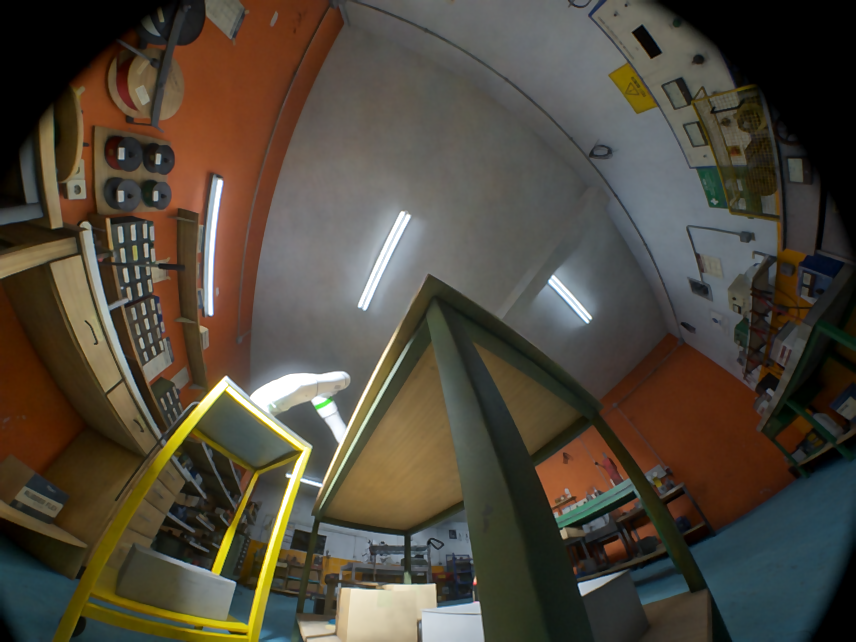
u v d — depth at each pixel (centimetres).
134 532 63.7
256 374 306.0
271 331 259.7
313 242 192.3
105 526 45.1
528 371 48.7
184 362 144.6
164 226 70.9
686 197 65.9
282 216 169.1
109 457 61.5
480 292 236.8
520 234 189.0
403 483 93.2
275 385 75.7
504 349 44.7
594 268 204.1
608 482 294.4
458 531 780.5
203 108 41.7
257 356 284.2
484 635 7.1
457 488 98.7
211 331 170.1
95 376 38.9
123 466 65.0
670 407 231.4
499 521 9.9
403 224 180.8
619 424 310.1
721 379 162.1
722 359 153.5
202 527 199.9
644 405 274.6
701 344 182.4
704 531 134.7
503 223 182.8
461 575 644.3
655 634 14.4
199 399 180.0
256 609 32.9
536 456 79.1
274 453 76.2
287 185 148.7
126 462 67.2
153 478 27.5
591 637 5.2
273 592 366.2
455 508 111.8
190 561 139.0
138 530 67.0
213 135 59.6
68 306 22.7
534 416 65.6
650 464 238.6
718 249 72.1
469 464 13.9
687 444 193.8
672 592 53.8
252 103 62.6
